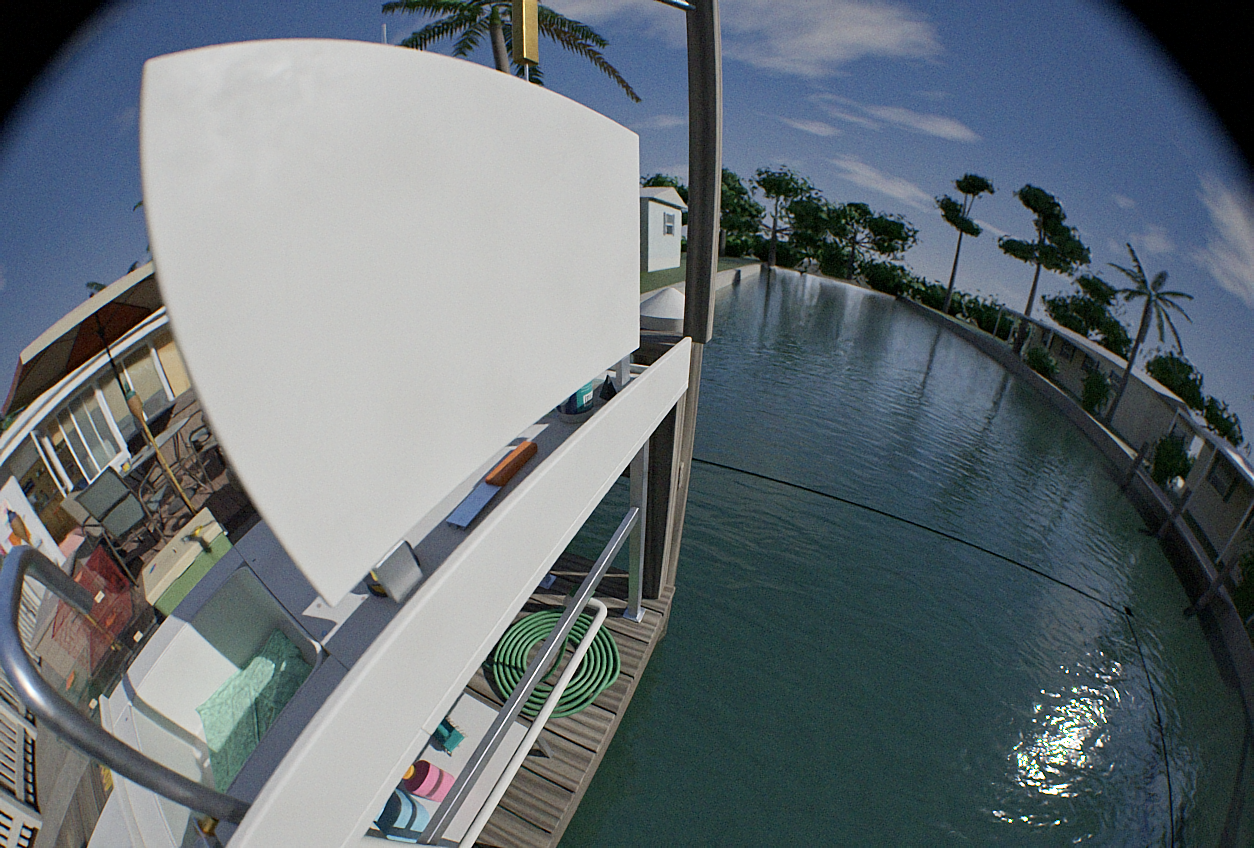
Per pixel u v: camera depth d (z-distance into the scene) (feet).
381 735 0.740
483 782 2.491
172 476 4.496
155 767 0.276
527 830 2.847
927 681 5.295
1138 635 4.016
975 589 6.679
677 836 4.099
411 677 0.818
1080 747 3.092
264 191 0.229
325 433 0.523
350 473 0.599
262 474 0.429
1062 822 2.260
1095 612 5.302
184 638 1.029
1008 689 4.715
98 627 2.559
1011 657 5.202
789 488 9.539
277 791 0.452
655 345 2.619
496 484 1.635
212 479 8.200
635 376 2.646
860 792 4.167
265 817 0.410
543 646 2.399
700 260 2.150
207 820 0.368
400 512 0.746
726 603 6.956
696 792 4.547
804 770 4.591
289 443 0.462
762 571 7.492
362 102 0.251
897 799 3.932
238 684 1.308
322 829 0.554
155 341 8.512
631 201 1.162
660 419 2.203
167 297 0.185
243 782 0.655
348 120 0.258
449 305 0.674
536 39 0.768
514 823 2.890
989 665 5.216
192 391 9.370
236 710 1.193
